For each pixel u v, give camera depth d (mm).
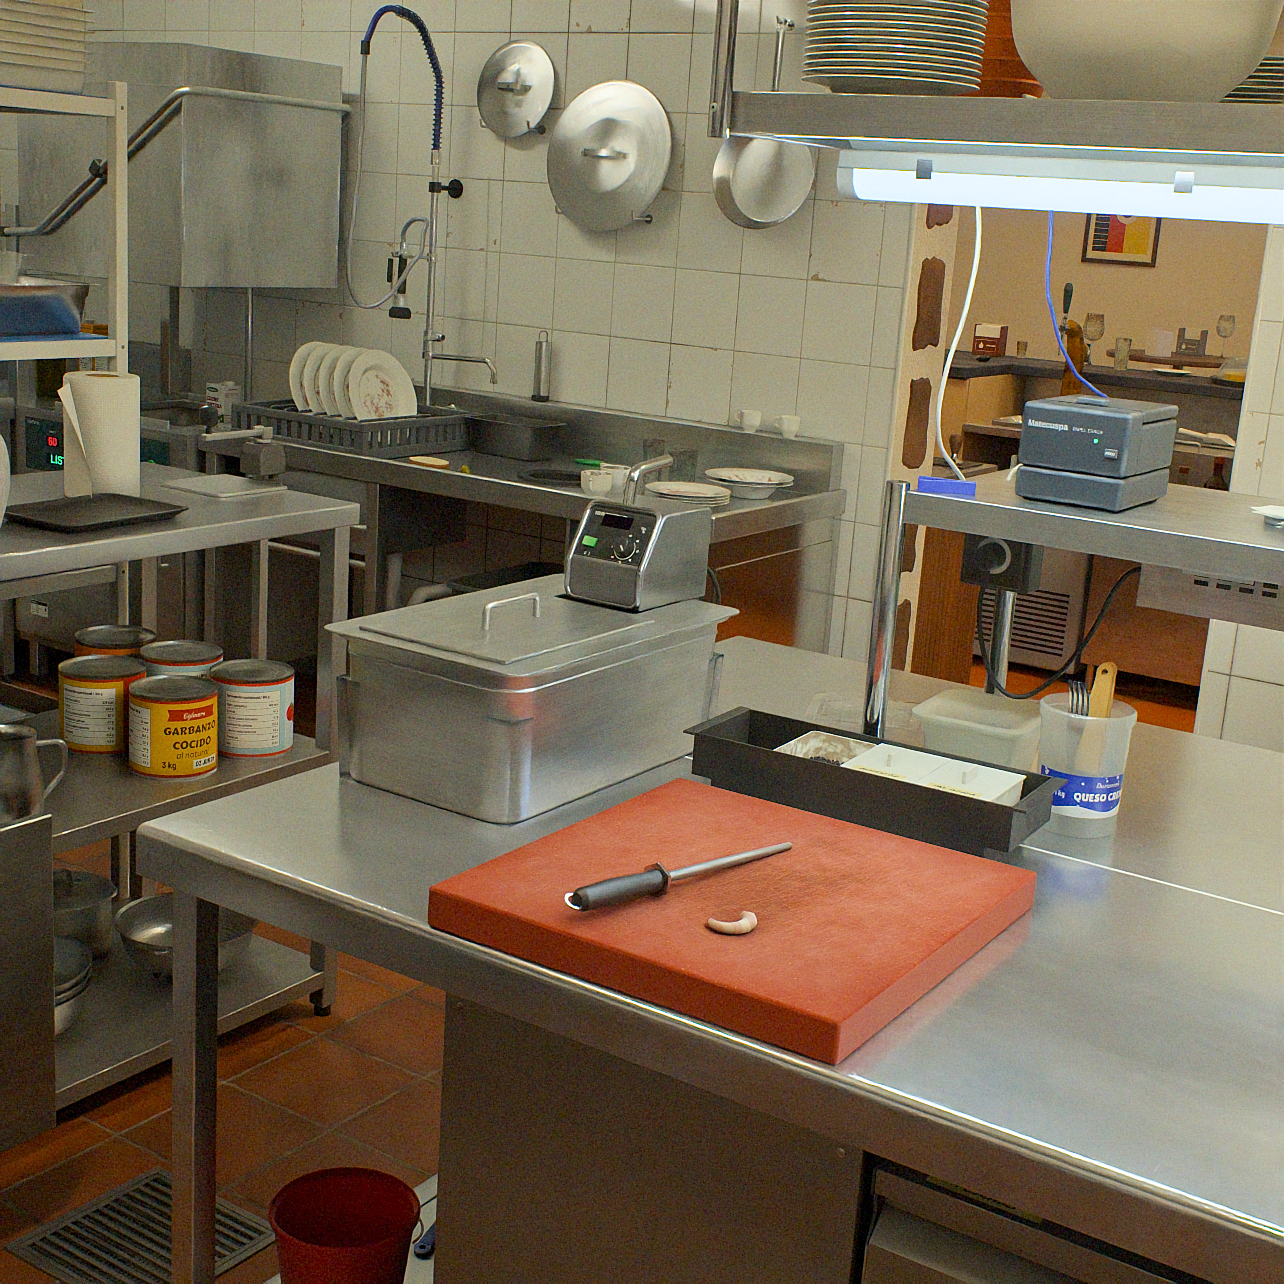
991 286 9352
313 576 5466
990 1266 1569
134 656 3409
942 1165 1549
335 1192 2382
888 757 2242
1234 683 4115
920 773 2227
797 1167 1666
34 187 5137
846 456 4617
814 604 4590
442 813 2204
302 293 5600
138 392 3097
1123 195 2028
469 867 2032
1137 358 7962
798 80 4521
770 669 3013
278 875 1977
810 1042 1621
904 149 2160
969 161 2121
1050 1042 1691
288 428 4813
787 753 2256
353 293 4912
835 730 2381
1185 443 6041
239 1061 3259
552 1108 1828
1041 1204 1501
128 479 3101
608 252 4929
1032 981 1826
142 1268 2621
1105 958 1897
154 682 3163
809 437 4669
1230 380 6345
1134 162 2013
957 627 5279
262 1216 2776
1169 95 1786
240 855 2022
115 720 3188
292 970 3420
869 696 2373
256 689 3204
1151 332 8030
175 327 5778
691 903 1853
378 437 4883
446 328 5296
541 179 5016
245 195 4992
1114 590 2364
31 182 5141
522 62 4962
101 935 3403
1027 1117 1544
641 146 4768
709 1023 1682
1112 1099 1587
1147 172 2005
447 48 5126
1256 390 3981
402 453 4795
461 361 5285
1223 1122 1559
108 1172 2869
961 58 1904
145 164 4864
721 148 4604
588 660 2203
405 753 2234
